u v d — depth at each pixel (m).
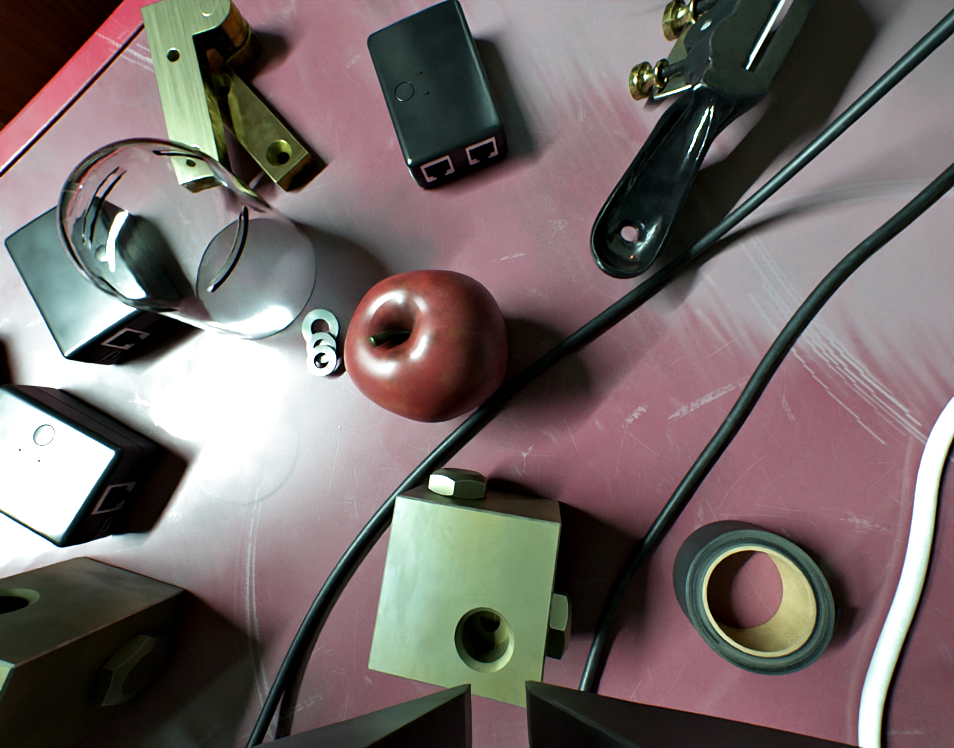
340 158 0.236
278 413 0.221
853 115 0.160
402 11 0.243
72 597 0.192
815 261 0.196
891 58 0.204
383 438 0.212
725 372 0.195
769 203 0.202
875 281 0.192
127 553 0.222
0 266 0.255
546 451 0.201
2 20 0.280
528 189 0.219
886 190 0.196
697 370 0.197
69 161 0.259
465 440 0.206
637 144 0.215
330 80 0.243
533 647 0.143
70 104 0.264
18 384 0.224
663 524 0.185
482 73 0.207
